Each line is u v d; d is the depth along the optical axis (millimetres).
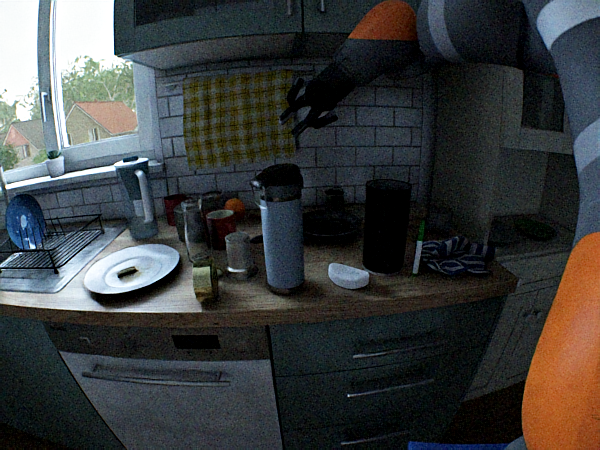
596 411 102
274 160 1059
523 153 1072
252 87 897
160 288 628
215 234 782
